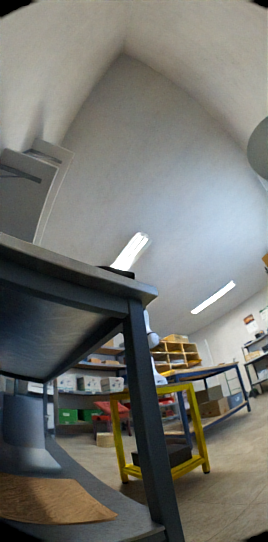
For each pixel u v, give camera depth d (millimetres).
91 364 2888
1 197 574
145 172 1652
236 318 4272
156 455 185
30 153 717
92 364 2899
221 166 1652
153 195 1863
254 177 1756
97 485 231
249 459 482
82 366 3087
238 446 746
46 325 475
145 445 199
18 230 715
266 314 3583
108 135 1317
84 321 476
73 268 323
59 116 779
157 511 89
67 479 233
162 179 1731
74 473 295
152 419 236
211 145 1468
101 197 1792
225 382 3774
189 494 319
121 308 380
